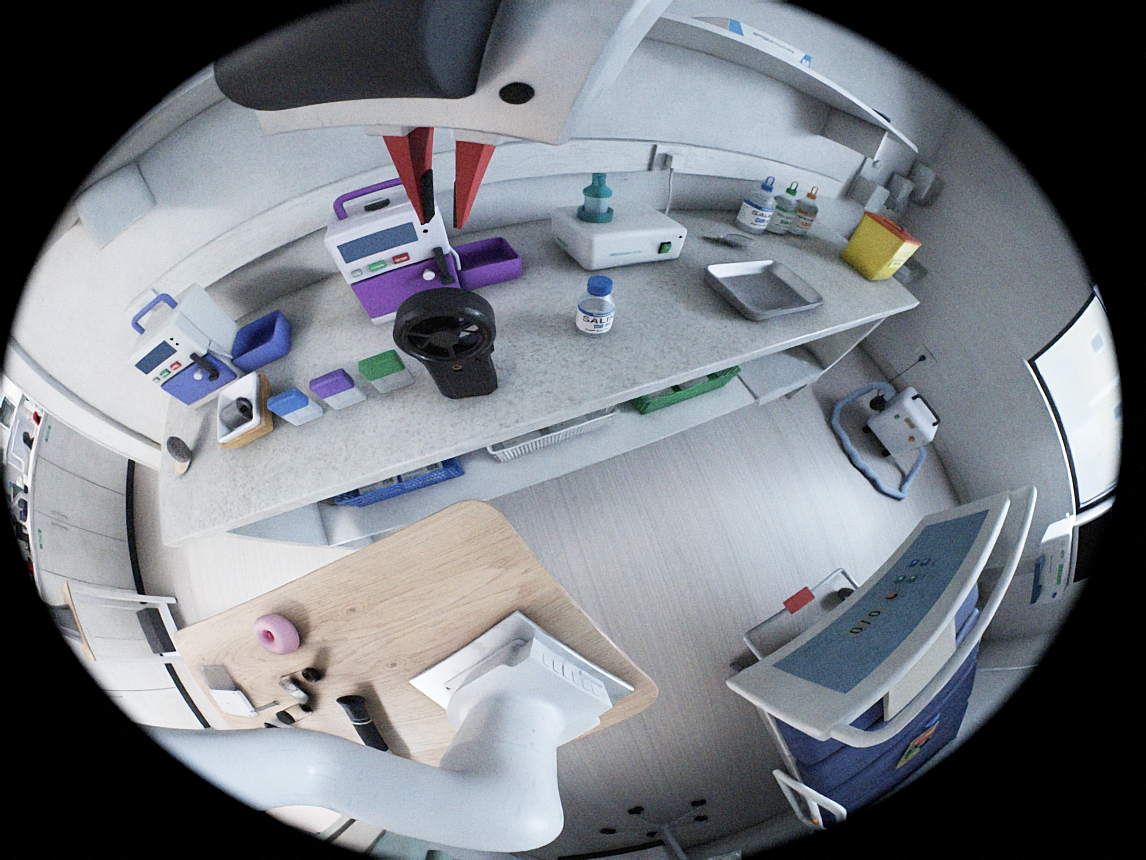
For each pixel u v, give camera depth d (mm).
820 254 670
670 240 512
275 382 427
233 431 333
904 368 1428
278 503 338
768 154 541
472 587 347
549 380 430
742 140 491
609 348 458
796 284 545
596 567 1114
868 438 1374
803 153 528
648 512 1214
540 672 231
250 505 333
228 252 341
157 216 174
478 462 968
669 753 673
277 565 1030
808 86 201
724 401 1084
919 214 763
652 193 651
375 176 370
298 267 501
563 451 990
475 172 77
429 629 317
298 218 372
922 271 858
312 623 301
